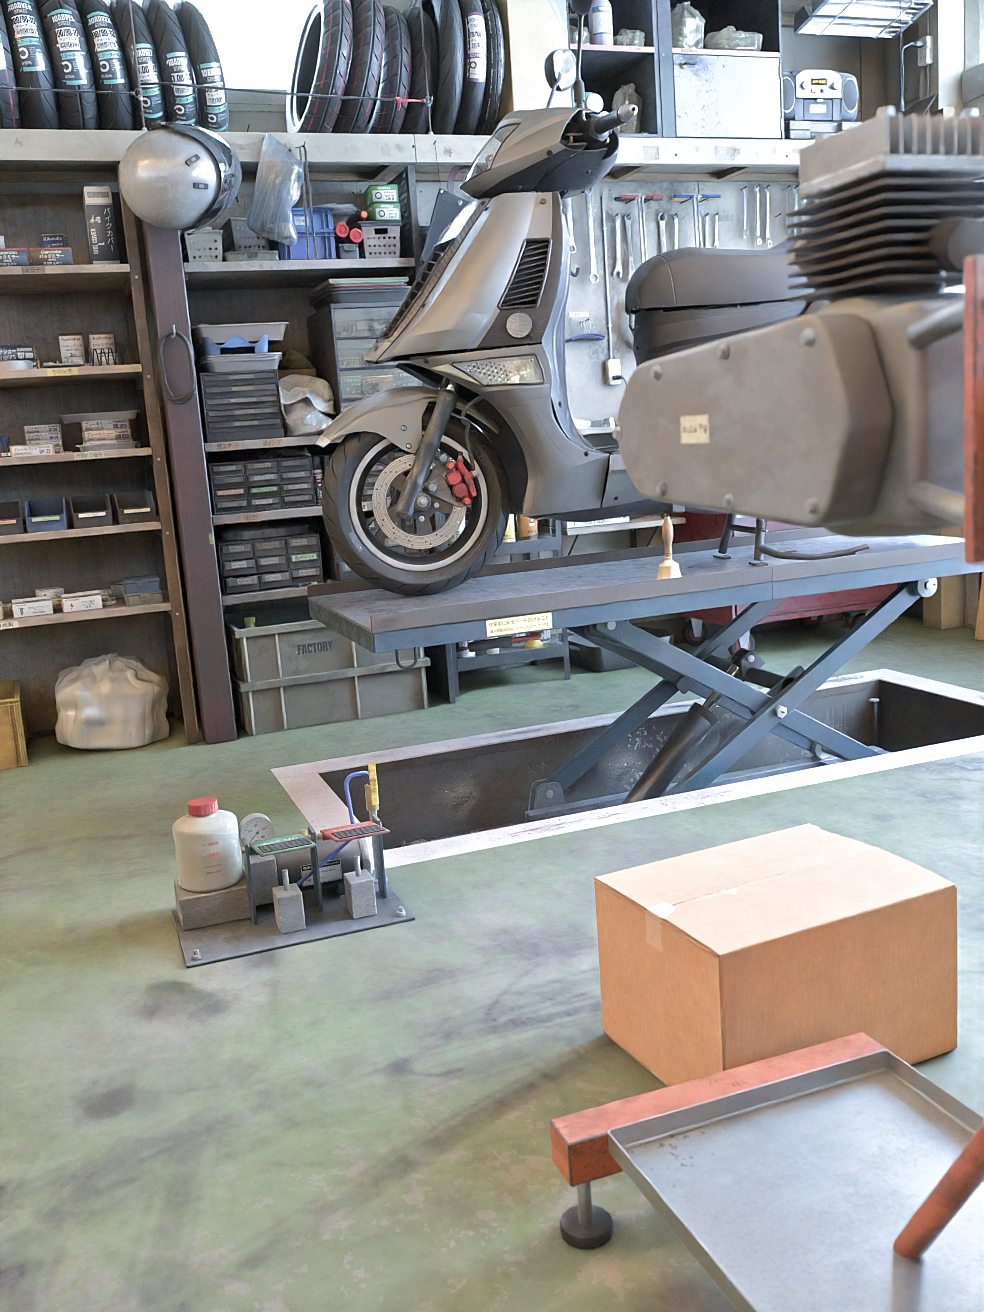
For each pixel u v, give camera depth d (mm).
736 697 2861
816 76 3924
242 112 3684
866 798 2575
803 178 888
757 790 2684
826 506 821
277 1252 1263
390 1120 1492
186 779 3123
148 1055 1698
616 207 4154
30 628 3674
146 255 3283
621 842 2417
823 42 4340
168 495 3379
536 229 2629
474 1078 1575
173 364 3291
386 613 2419
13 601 3331
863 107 4433
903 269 829
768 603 3376
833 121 3985
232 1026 1766
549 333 2657
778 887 1537
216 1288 1215
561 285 2645
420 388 2796
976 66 4009
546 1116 1476
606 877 1621
